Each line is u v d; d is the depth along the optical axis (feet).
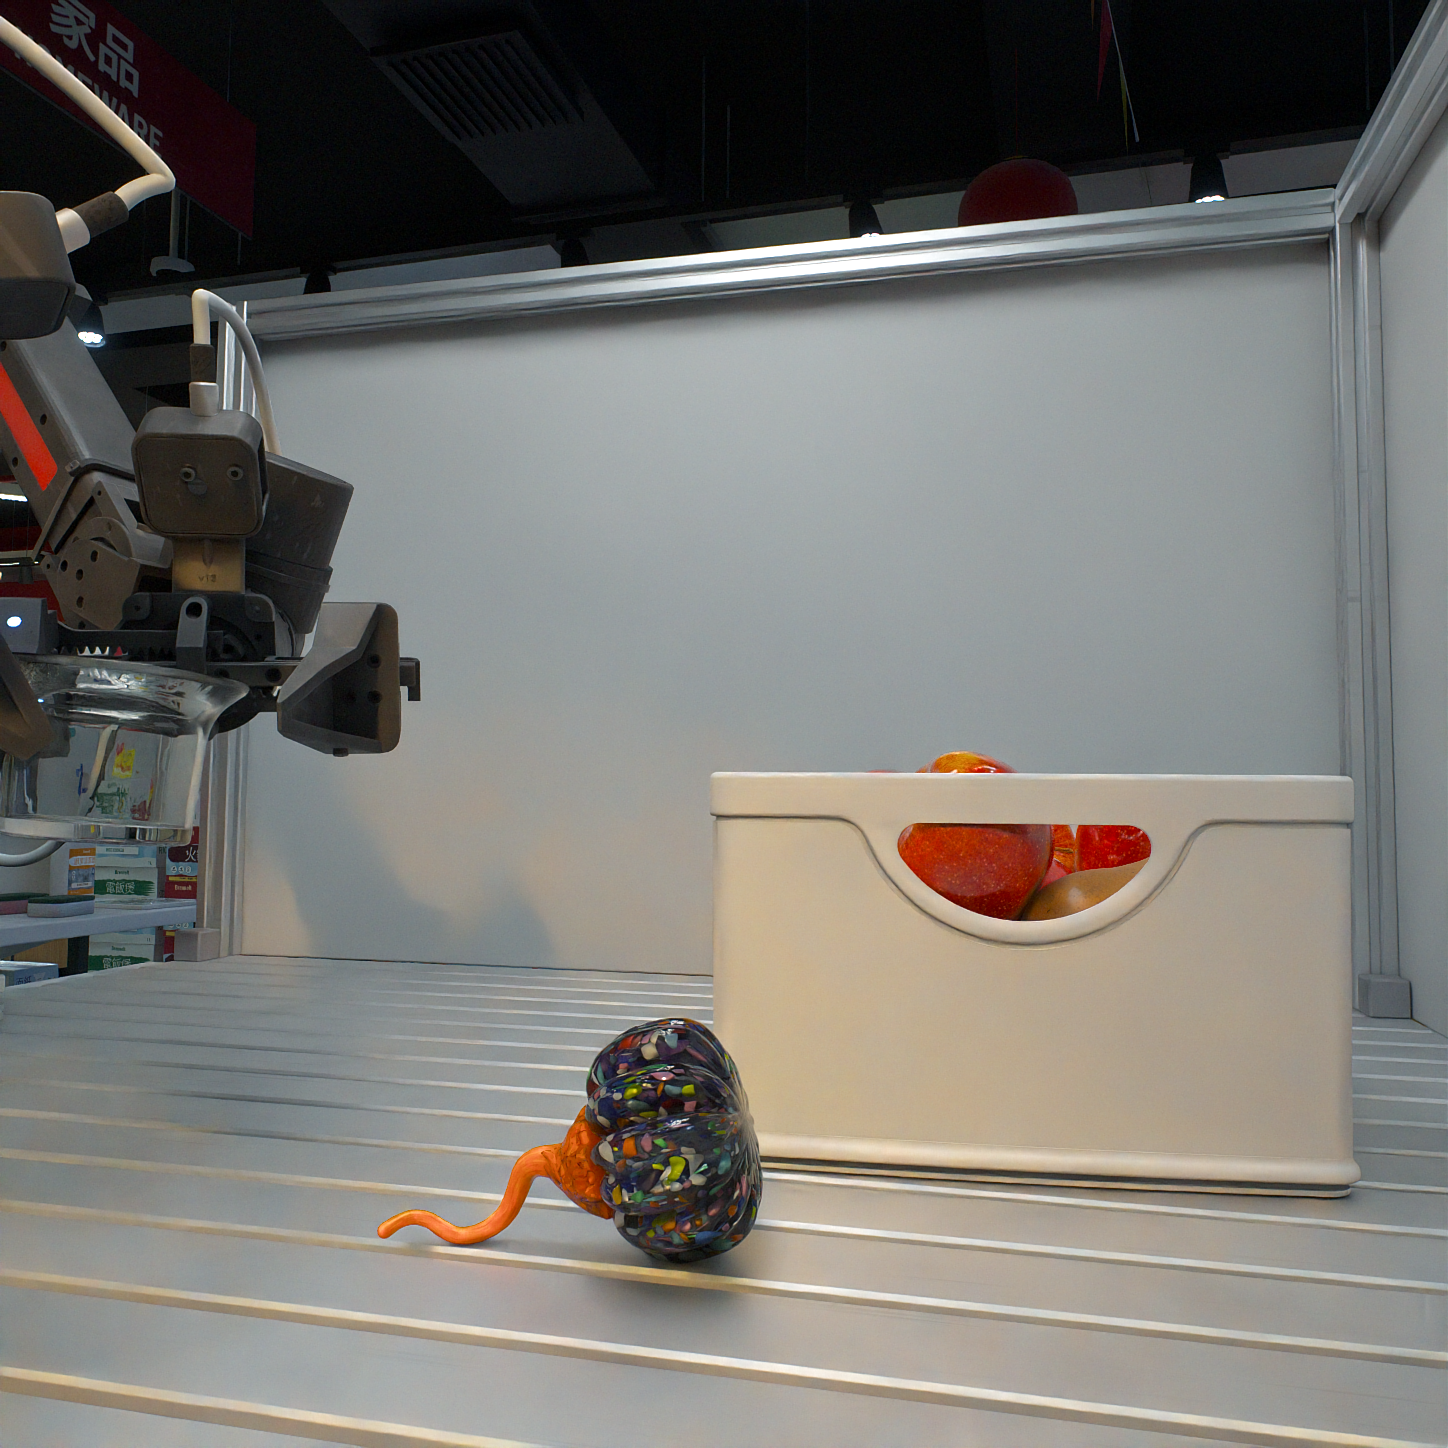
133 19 11.181
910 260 3.288
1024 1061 1.538
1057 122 10.967
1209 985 1.516
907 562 3.333
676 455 3.516
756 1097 1.594
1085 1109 1.525
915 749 3.293
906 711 3.306
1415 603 2.754
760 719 3.403
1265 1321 1.133
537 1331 1.096
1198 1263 1.282
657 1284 1.206
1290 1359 1.055
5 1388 1.011
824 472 3.407
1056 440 3.258
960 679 3.277
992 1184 1.536
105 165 13.763
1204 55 11.557
